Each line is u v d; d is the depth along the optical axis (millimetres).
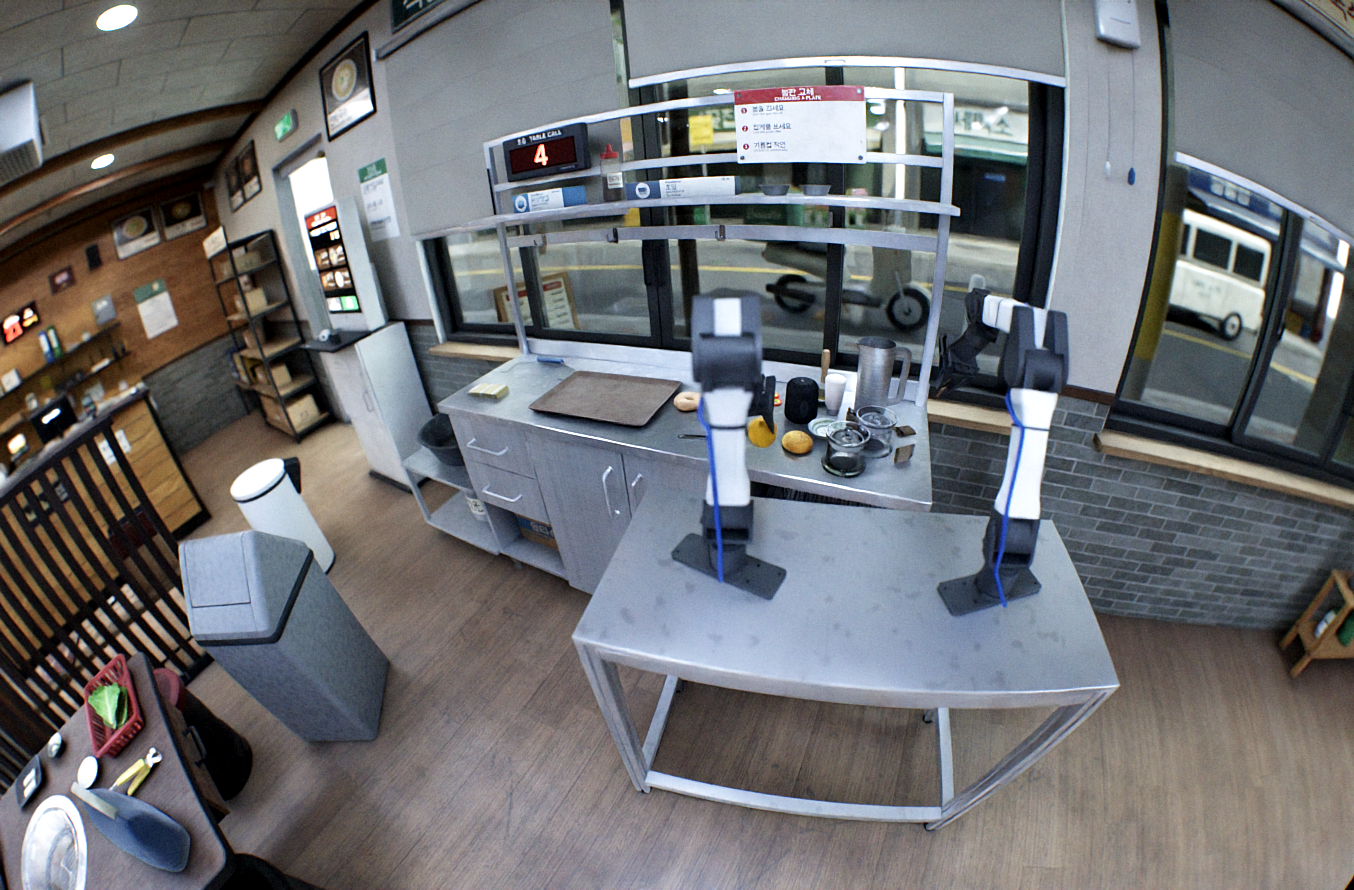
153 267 2667
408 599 1799
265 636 888
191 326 3203
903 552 752
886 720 1201
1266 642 762
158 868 251
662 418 1275
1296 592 671
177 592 1713
